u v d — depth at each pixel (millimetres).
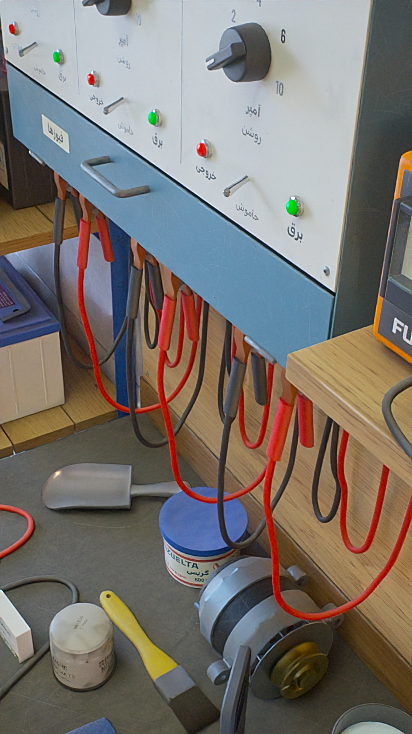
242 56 581
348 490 987
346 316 621
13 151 1250
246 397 1131
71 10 834
